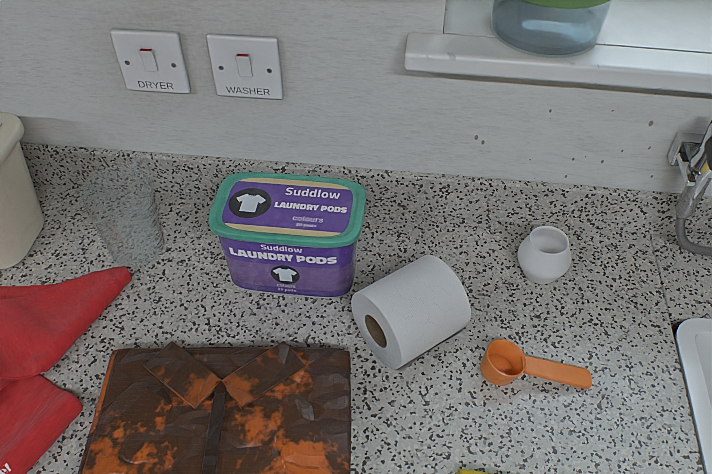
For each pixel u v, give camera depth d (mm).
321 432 680
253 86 822
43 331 783
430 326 728
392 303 719
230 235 766
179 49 795
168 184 960
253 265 808
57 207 958
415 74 795
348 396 714
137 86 842
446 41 735
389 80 806
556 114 813
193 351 753
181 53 800
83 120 909
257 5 752
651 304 838
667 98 777
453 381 765
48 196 973
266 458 658
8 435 707
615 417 733
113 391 717
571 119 816
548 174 884
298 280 820
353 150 894
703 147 755
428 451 707
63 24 799
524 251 838
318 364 734
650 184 875
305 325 818
